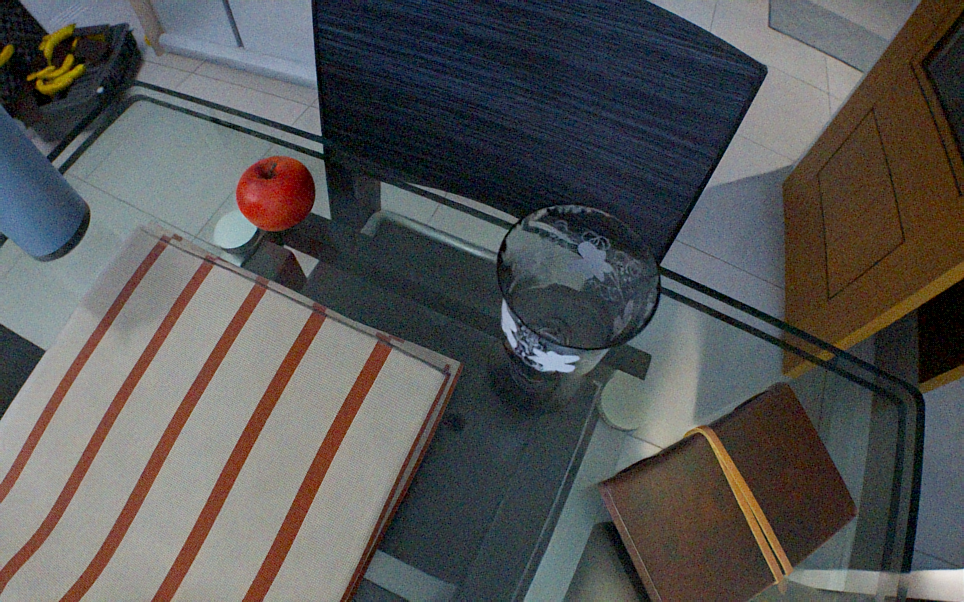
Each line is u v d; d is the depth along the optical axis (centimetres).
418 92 54.4
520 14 43.8
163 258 39.7
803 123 164.4
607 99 45.9
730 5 202.8
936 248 69.8
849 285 96.5
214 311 37.6
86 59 145.9
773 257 134.1
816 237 117.1
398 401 35.0
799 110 168.0
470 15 45.6
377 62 52.1
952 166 68.7
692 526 29.9
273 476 32.2
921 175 77.2
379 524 31.1
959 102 93.5
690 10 196.0
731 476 31.3
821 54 191.0
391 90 54.8
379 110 57.3
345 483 32.1
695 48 37.3
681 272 130.1
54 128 142.4
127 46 156.7
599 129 48.7
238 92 157.8
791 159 154.3
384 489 32.1
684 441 32.8
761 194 145.2
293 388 35.1
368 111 57.6
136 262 39.3
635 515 30.2
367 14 47.5
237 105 154.6
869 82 101.4
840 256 103.2
